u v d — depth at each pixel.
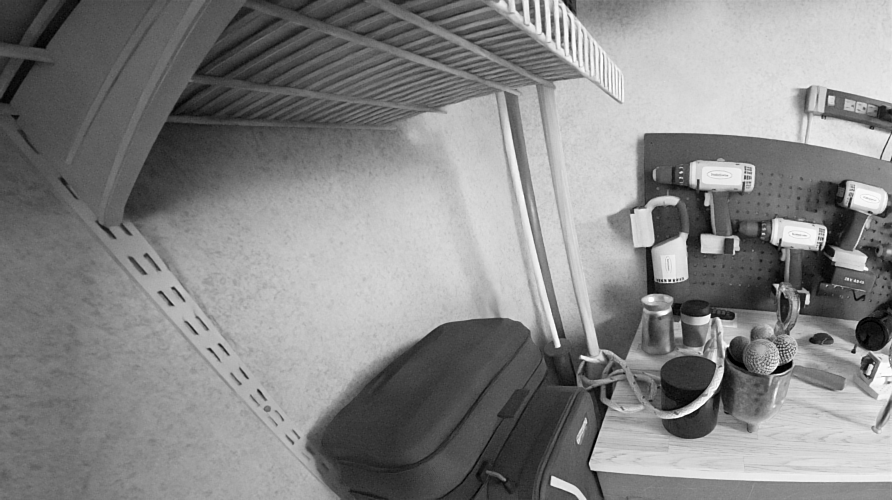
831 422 0.530
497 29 0.146
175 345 0.136
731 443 0.489
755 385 0.433
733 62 0.511
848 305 0.856
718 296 0.876
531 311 0.906
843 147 0.612
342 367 0.326
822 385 0.604
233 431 0.188
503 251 0.710
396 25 0.111
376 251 0.353
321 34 0.096
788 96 0.551
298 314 0.252
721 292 0.867
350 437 0.221
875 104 0.507
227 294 0.172
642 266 0.869
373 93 0.189
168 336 0.130
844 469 0.449
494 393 0.328
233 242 0.168
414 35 0.129
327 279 0.284
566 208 0.433
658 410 0.479
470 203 0.547
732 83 0.544
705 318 0.634
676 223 0.749
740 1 0.419
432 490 0.244
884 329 0.680
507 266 0.740
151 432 0.121
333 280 0.293
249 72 0.098
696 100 0.576
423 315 0.481
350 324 0.332
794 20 0.434
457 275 0.558
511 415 0.327
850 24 0.422
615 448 0.476
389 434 0.223
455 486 0.261
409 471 0.230
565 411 0.387
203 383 0.160
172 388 0.136
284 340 0.239
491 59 0.182
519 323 0.401
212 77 0.083
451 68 0.184
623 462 0.455
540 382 0.434
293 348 0.251
